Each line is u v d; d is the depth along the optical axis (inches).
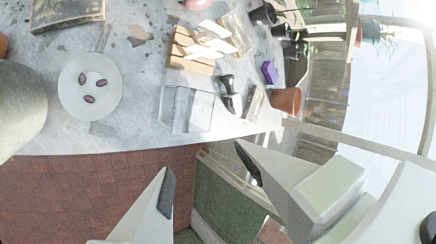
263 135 33.46
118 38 6.37
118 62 6.86
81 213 26.15
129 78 7.64
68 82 4.66
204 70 10.07
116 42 6.37
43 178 17.22
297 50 21.41
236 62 14.08
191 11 9.14
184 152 53.92
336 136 19.63
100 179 31.90
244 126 17.74
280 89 20.25
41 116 3.23
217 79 12.83
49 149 4.36
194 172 60.01
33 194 13.31
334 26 17.11
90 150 6.54
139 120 8.76
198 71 9.75
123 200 38.23
